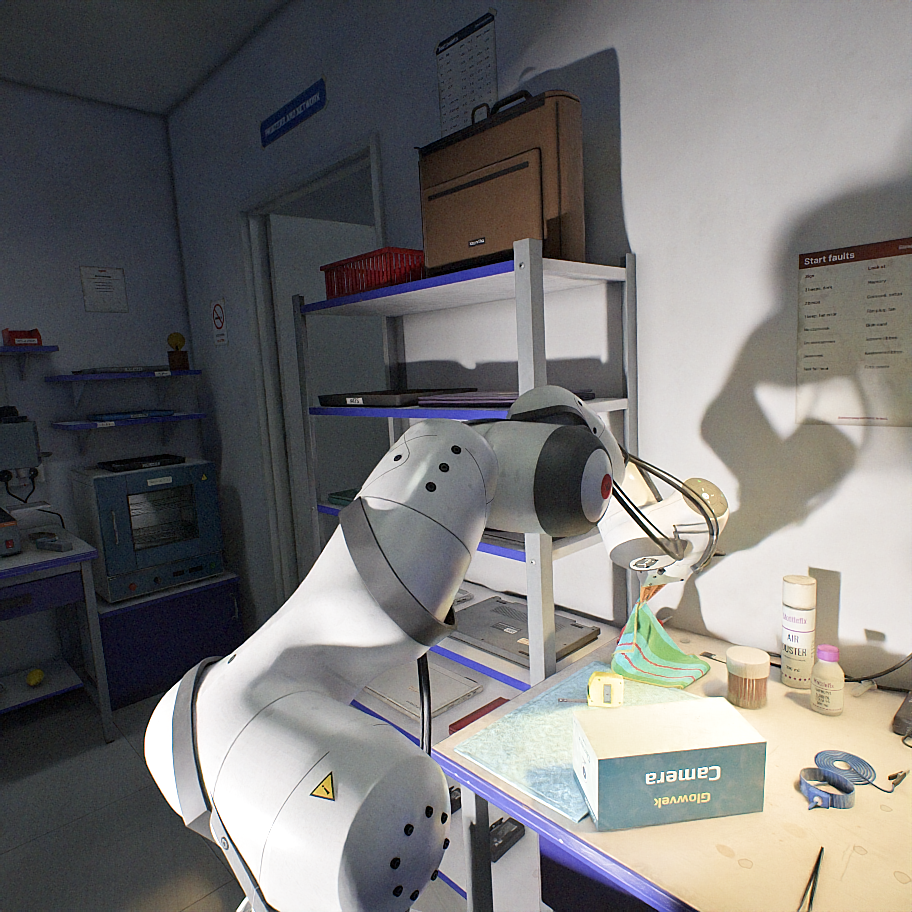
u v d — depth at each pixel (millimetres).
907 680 1063
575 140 1180
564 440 559
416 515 471
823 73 1034
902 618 1056
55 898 1676
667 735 805
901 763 884
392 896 340
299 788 356
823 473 1115
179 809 425
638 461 811
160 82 2642
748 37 1108
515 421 618
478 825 994
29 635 2734
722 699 883
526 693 1125
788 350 1129
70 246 2744
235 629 2914
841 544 1109
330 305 1561
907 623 1052
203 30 2268
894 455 1033
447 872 1541
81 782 2163
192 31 2271
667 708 866
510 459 569
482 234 1290
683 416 1291
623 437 1396
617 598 1471
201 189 2800
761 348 1162
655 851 750
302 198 3485
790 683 1097
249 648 448
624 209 1325
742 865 722
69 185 2726
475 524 501
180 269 3065
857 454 1072
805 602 1067
